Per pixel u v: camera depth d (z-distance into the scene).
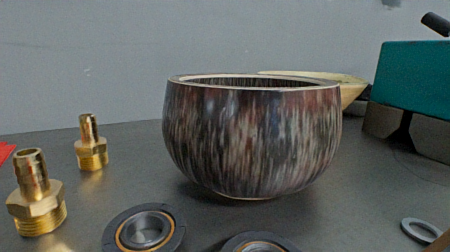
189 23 0.291
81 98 0.262
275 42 0.354
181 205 0.136
